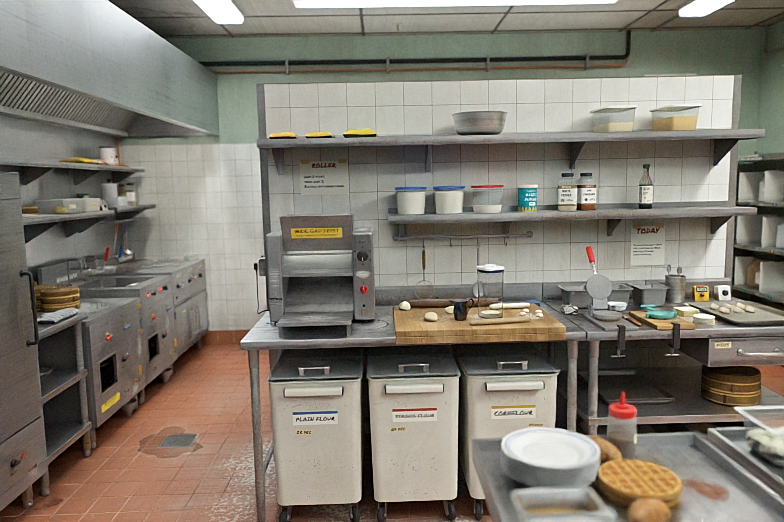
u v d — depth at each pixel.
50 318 3.320
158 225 6.040
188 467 3.502
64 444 3.371
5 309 2.842
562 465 1.410
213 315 6.164
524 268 3.454
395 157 3.359
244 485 3.275
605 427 3.159
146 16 5.091
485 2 4.626
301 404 2.761
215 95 5.809
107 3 3.516
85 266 5.029
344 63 5.852
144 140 5.938
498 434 2.808
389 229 3.406
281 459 2.795
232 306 6.158
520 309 3.073
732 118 3.383
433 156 3.364
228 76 5.888
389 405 2.774
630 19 5.509
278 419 2.768
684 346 2.971
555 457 1.478
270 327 2.928
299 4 4.578
